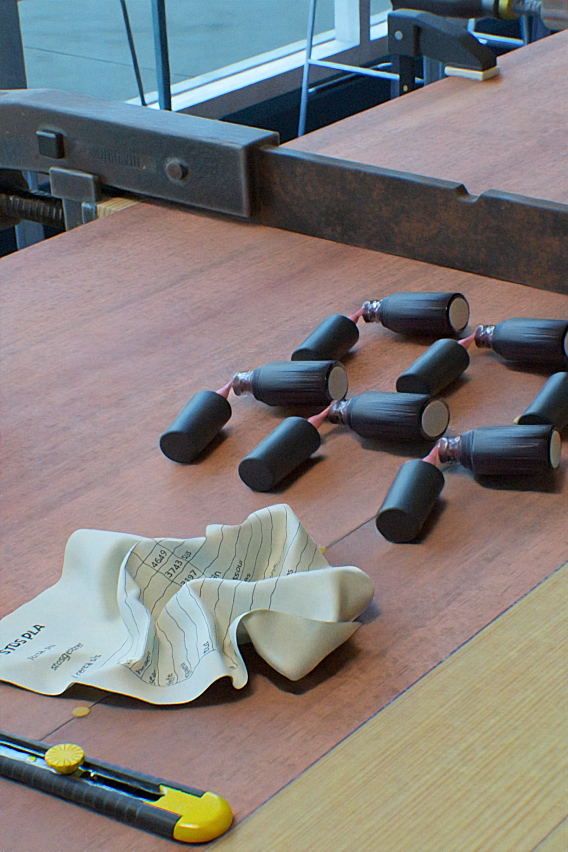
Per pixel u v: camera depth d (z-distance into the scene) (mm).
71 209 1115
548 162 1124
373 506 734
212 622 628
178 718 606
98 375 857
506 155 1138
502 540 706
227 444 788
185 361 868
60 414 819
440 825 548
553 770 570
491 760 576
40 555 706
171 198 1055
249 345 883
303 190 1005
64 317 922
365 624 655
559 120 1202
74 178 1086
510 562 691
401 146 1161
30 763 576
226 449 783
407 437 765
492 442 733
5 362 873
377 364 859
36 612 664
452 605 665
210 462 773
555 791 561
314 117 4495
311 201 1005
